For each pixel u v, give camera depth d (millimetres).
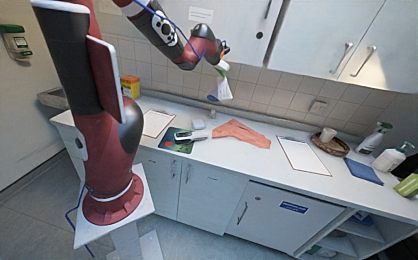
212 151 898
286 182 775
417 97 987
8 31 1053
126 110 439
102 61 272
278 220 1012
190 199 1064
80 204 541
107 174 433
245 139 1028
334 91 1075
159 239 1225
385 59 686
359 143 1179
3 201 1306
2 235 1124
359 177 866
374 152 1228
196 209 1110
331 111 1145
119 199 510
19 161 1358
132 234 698
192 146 910
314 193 750
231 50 833
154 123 1054
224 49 767
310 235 1012
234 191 914
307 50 736
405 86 717
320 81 1065
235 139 1026
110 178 442
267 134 1128
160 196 1136
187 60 569
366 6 619
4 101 1179
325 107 1141
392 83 723
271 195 910
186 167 907
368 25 645
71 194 1430
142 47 1238
